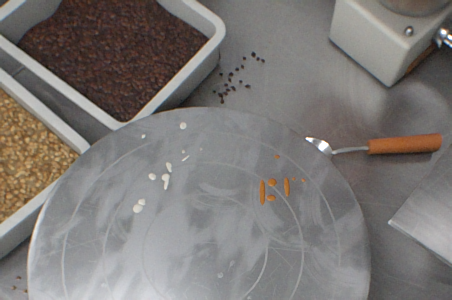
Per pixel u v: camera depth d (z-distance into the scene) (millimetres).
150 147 330
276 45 465
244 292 298
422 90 453
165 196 319
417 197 272
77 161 325
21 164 389
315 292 300
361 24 420
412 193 274
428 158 430
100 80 418
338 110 444
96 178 321
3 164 390
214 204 318
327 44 467
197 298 296
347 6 419
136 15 441
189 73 401
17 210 376
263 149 333
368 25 415
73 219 311
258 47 464
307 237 312
